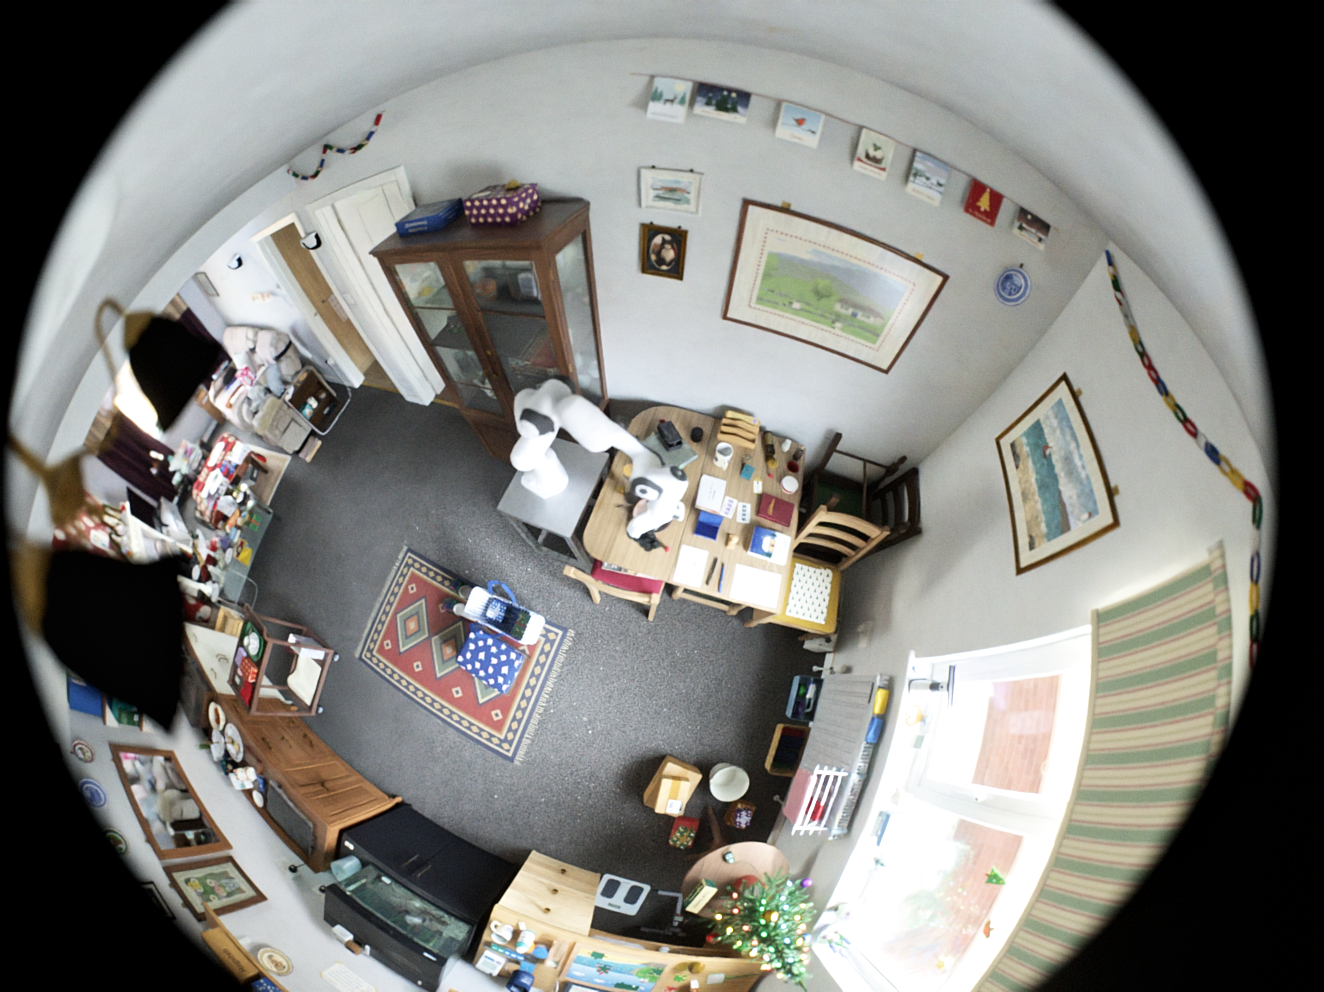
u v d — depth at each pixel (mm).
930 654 1070
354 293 1720
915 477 1601
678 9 206
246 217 724
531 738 1771
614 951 668
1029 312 669
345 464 2625
